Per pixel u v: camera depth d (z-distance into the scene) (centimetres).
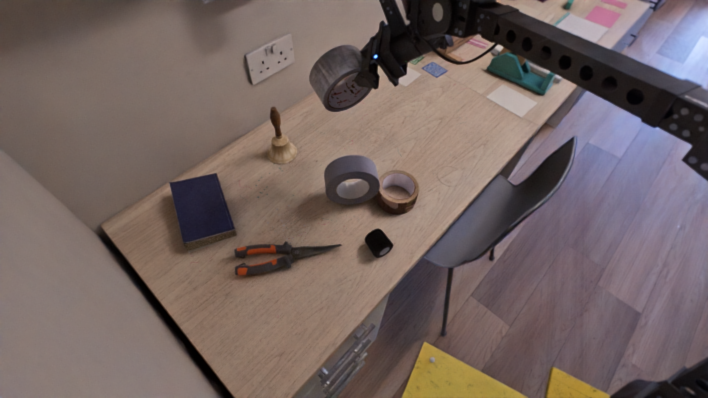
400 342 141.5
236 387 65.2
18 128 61.5
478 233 117.8
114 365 31.9
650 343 144.2
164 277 76.8
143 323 56.1
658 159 203.4
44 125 64.1
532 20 43.2
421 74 120.9
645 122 33.8
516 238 170.6
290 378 66.3
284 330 71.2
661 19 295.9
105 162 76.6
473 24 48.6
